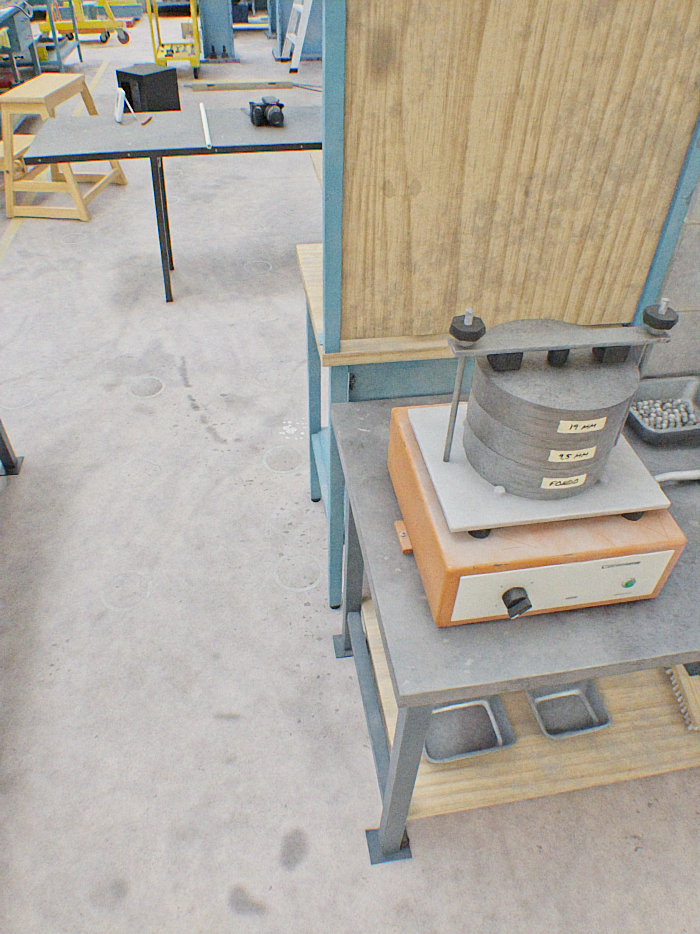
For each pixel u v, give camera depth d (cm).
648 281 128.4
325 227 110.9
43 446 236.1
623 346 83.4
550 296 128.3
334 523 163.3
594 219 118.7
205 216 391.0
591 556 86.2
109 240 364.7
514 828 144.8
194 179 437.2
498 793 131.3
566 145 108.8
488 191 112.2
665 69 102.6
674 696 147.4
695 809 147.7
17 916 129.1
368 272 119.0
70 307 309.4
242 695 167.5
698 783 152.2
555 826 145.1
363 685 150.5
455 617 90.1
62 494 218.6
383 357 130.4
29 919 128.8
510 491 89.2
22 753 154.4
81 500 216.8
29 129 522.2
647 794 150.4
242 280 331.5
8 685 167.3
